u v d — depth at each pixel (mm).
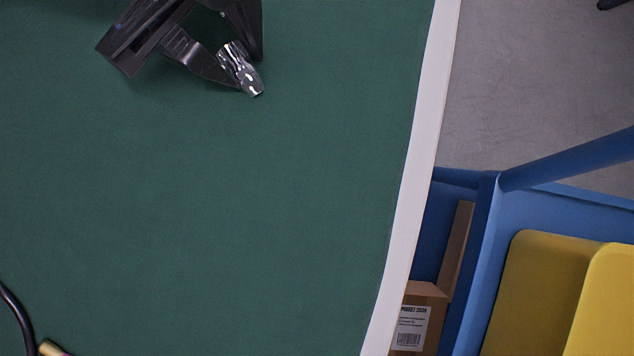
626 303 403
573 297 282
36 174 369
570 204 408
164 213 368
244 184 369
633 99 1113
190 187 368
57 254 367
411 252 369
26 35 371
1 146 369
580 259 287
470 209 865
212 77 314
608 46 1116
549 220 408
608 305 403
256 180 369
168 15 278
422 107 371
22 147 369
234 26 338
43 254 367
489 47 1115
